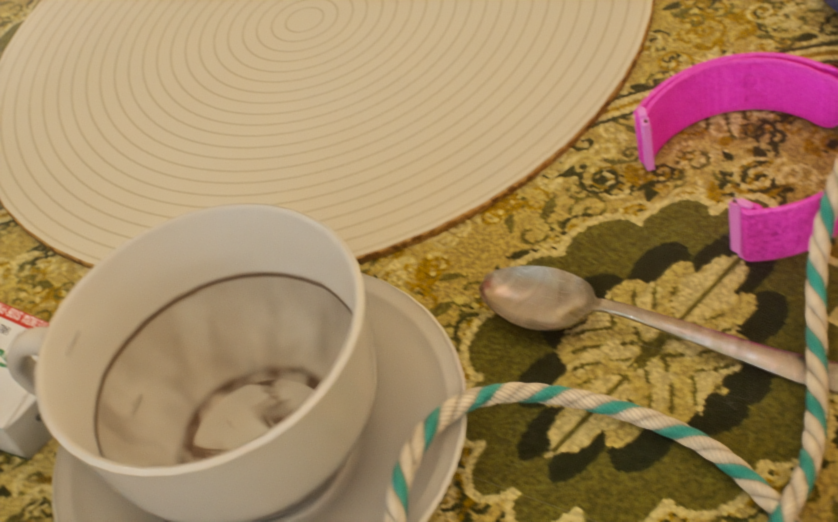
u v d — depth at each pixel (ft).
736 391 1.253
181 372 1.329
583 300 1.356
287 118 1.718
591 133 1.569
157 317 1.306
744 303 1.327
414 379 1.297
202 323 1.334
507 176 1.533
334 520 1.223
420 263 1.482
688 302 1.346
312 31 1.850
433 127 1.631
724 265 1.370
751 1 1.676
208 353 1.340
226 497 1.080
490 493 1.239
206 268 1.300
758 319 1.309
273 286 1.314
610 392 1.289
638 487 1.204
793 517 1.102
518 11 1.764
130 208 1.663
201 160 1.699
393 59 1.755
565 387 1.255
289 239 1.249
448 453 1.201
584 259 1.425
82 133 1.809
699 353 1.296
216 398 1.343
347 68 1.766
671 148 1.517
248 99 1.770
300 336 1.325
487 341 1.375
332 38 1.826
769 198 1.423
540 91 1.630
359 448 1.289
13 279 1.638
